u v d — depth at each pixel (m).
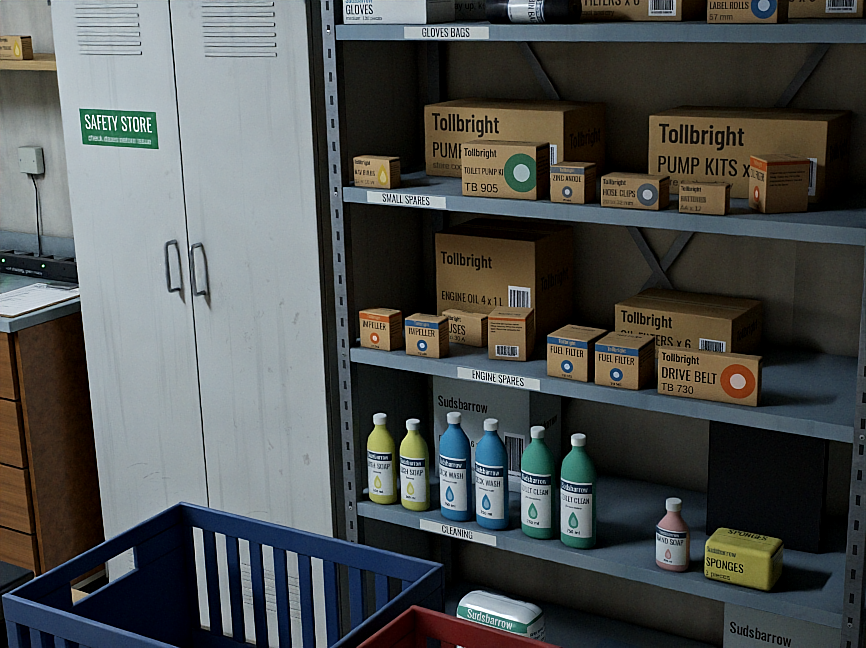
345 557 1.564
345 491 3.071
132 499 3.506
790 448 2.700
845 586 2.458
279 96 2.913
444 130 2.937
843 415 2.439
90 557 1.556
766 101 2.780
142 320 3.320
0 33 3.986
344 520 3.180
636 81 2.925
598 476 3.178
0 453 3.476
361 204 3.081
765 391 2.587
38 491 3.469
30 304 3.462
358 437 3.037
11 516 3.516
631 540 2.822
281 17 2.858
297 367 3.079
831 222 2.339
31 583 1.480
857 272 2.764
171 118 3.101
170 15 3.031
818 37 2.245
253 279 3.086
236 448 3.251
